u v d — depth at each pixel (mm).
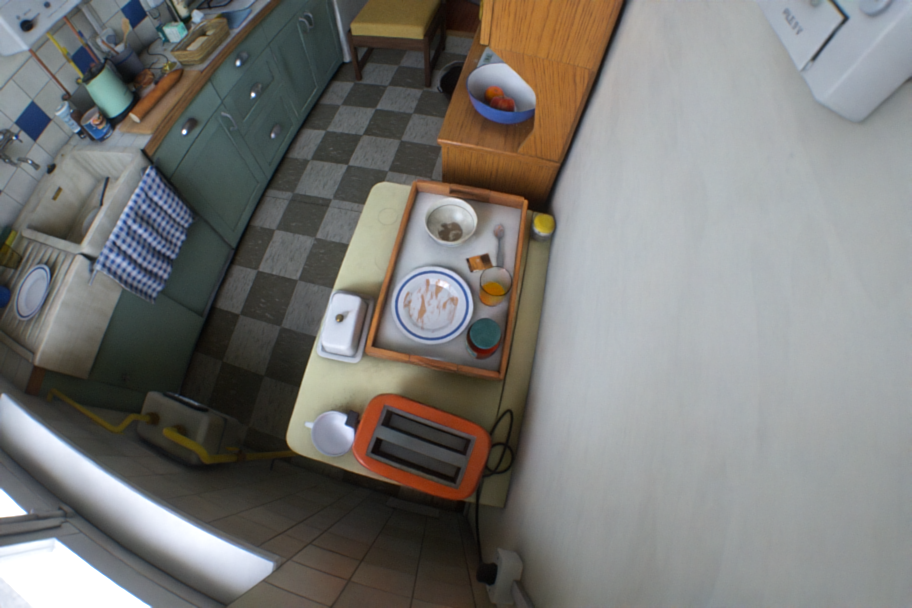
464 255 977
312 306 1744
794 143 166
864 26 84
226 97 1363
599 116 695
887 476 81
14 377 717
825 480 110
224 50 1221
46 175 988
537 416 723
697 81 298
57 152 1032
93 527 484
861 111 107
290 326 1707
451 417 677
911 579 58
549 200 1203
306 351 1665
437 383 887
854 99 105
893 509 74
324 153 2091
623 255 457
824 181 142
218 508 672
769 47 184
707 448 208
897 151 95
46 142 968
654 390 304
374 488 1453
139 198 994
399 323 890
